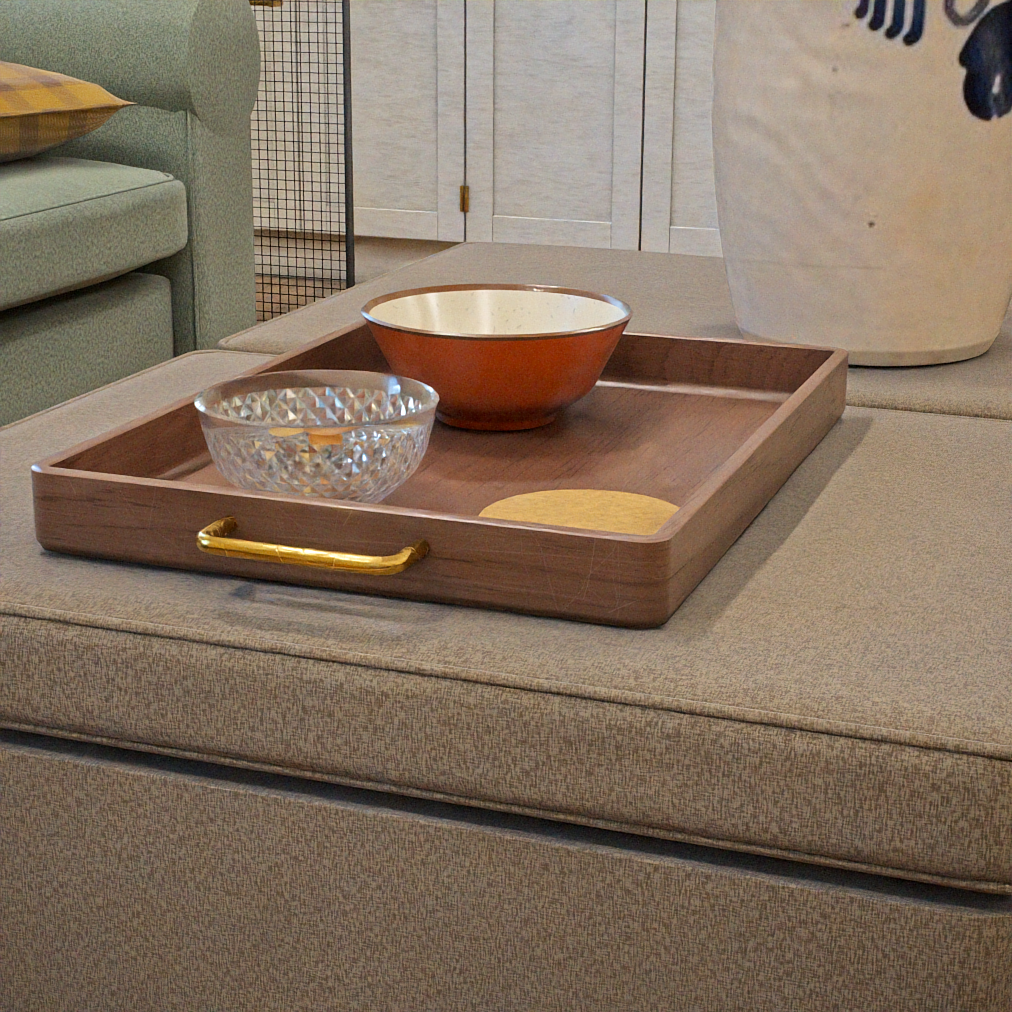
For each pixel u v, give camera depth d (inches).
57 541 34.72
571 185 145.43
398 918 31.95
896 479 40.23
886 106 47.12
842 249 48.63
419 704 30.55
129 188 83.05
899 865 28.56
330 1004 32.90
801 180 48.47
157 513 33.83
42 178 80.36
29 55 89.41
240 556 31.92
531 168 146.16
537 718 29.89
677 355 46.03
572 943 30.92
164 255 85.77
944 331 49.68
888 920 28.92
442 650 30.91
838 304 49.30
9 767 33.94
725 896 29.75
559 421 43.35
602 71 142.30
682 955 30.29
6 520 37.04
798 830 28.87
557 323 45.14
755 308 51.14
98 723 32.84
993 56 47.19
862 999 29.41
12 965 35.13
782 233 49.33
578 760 29.83
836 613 32.21
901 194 47.80
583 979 31.03
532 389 41.20
